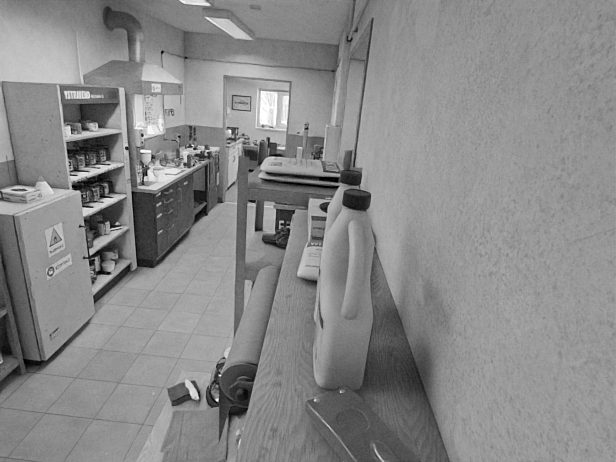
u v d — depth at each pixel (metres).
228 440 1.152
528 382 0.264
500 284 0.317
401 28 0.859
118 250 3.802
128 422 2.175
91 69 3.481
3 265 2.250
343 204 0.446
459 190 0.427
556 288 0.245
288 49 5.655
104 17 3.578
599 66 0.223
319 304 0.474
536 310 0.264
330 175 1.273
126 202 3.623
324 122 5.997
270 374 0.473
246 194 1.219
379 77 1.134
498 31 0.364
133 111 3.462
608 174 0.209
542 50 0.285
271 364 0.491
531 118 0.293
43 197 2.479
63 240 2.560
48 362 2.563
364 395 0.453
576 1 0.249
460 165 0.431
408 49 0.764
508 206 0.316
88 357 2.650
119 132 3.351
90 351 2.710
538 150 0.280
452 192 0.448
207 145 5.743
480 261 0.358
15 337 2.339
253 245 1.522
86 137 2.873
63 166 2.671
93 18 3.425
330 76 5.762
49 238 2.416
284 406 0.426
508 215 0.315
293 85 5.827
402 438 0.399
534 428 0.252
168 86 3.956
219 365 1.269
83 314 2.880
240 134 8.910
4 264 2.247
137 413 2.241
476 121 0.398
